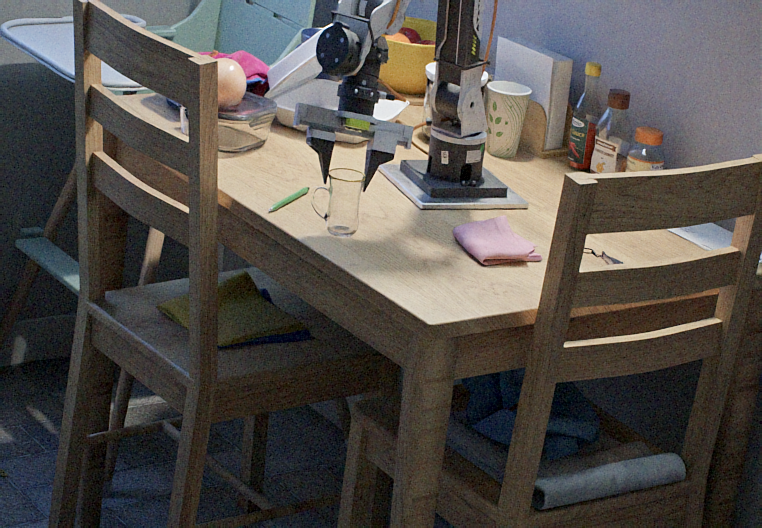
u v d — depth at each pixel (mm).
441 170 3473
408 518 3071
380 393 3703
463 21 3382
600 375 3107
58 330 4661
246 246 3399
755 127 3455
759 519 3528
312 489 4237
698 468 3328
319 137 3193
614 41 3718
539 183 3617
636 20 3666
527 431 3069
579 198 2935
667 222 3043
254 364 3541
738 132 3488
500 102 3696
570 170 3711
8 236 4528
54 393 4506
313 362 3581
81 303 3730
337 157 3609
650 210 3020
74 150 4561
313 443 4438
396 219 3343
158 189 3619
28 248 4337
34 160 4510
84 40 3547
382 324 3105
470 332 2990
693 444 3318
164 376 3545
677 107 3602
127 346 3634
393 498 3097
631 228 3013
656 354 3155
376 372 3690
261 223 3280
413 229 3309
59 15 4441
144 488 4147
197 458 3484
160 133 3397
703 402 3291
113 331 3648
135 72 3401
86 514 3943
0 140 4447
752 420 3521
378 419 3397
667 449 3698
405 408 3048
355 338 3705
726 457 3455
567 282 2988
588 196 2944
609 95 3612
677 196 3038
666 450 3701
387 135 3220
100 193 3658
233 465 4292
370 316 3128
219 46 4465
